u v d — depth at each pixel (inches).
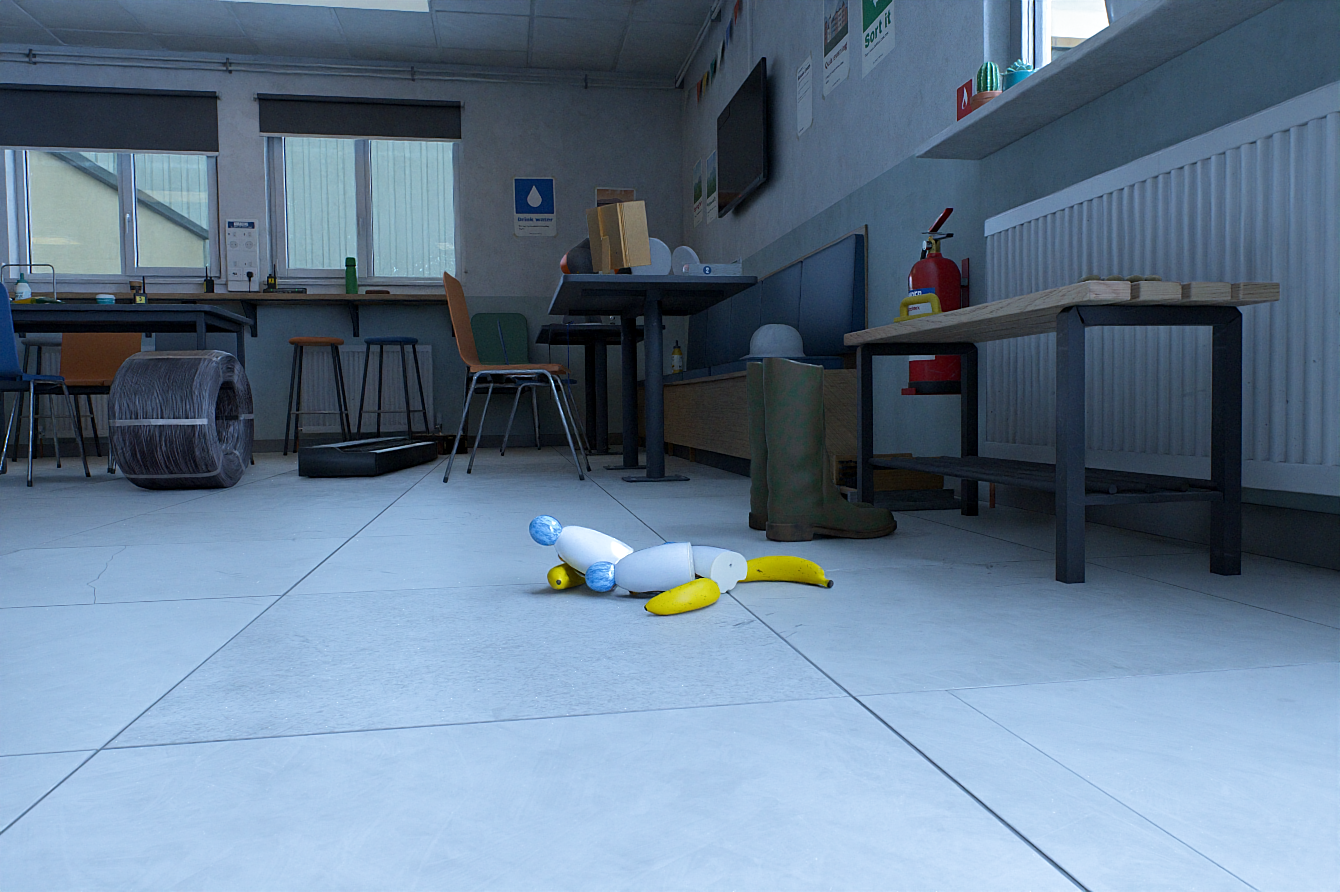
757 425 82.13
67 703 36.05
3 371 147.72
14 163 247.80
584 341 244.42
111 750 30.94
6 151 243.92
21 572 66.28
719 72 224.99
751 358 134.08
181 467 130.94
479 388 250.17
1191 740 30.42
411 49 250.47
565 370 146.30
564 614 50.24
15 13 224.41
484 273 265.01
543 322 268.31
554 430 269.93
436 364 263.64
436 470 170.49
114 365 194.98
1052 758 29.09
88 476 165.92
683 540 77.31
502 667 40.14
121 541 81.63
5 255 244.06
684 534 80.89
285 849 23.77
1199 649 41.43
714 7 219.73
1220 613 48.26
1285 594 52.67
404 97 259.63
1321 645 41.78
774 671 38.96
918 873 22.09
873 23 132.06
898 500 97.44
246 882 22.13
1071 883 21.53
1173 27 67.40
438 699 35.85
